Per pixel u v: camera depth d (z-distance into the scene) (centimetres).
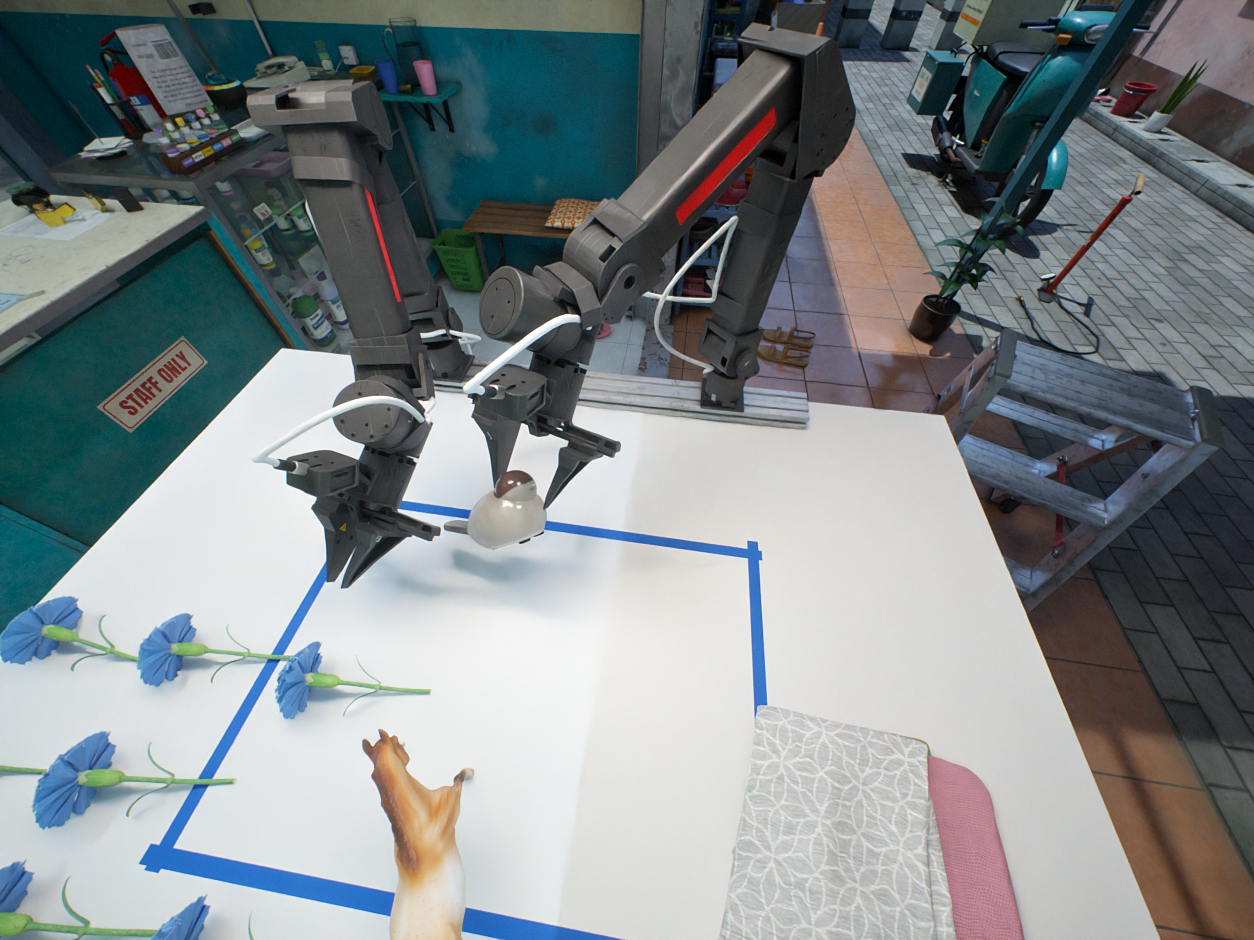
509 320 36.7
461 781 40.1
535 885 40.0
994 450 152.3
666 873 40.5
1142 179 217.2
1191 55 401.8
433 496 65.3
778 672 50.9
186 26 175.9
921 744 42.5
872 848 38.8
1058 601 149.8
